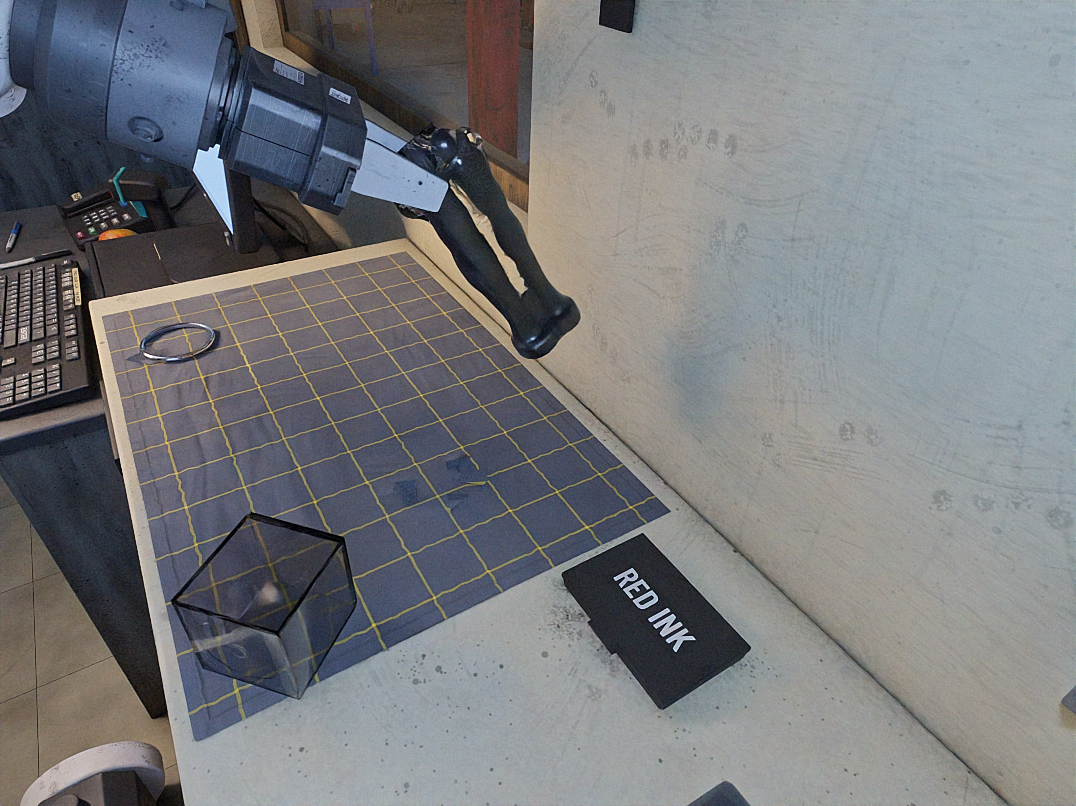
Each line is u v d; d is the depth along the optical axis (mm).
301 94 380
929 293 369
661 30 477
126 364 747
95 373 1033
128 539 1105
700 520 593
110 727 1344
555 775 421
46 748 1312
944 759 438
